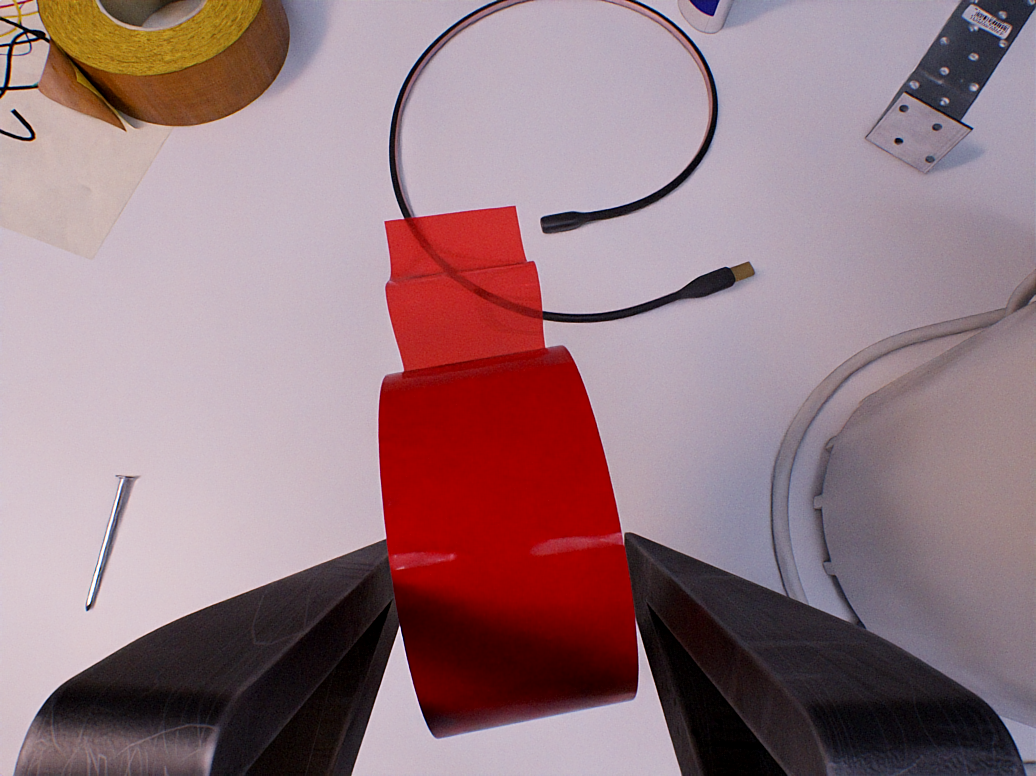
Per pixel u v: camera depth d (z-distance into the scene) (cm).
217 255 36.3
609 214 36.7
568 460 11.7
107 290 35.6
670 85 39.9
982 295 36.4
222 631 8.4
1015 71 40.6
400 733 29.9
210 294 35.6
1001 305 36.3
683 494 33.1
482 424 12.2
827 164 38.6
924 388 26.1
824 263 36.8
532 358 13.9
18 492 32.6
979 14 41.4
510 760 29.7
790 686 7.2
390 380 13.8
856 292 36.4
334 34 40.4
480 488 11.5
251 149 38.1
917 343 35.6
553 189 37.8
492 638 11.3
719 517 32.9
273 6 37.4
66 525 32.2
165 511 32.4
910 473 24.6
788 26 41.2
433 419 12.4
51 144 37.9
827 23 41.3
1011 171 38.6
